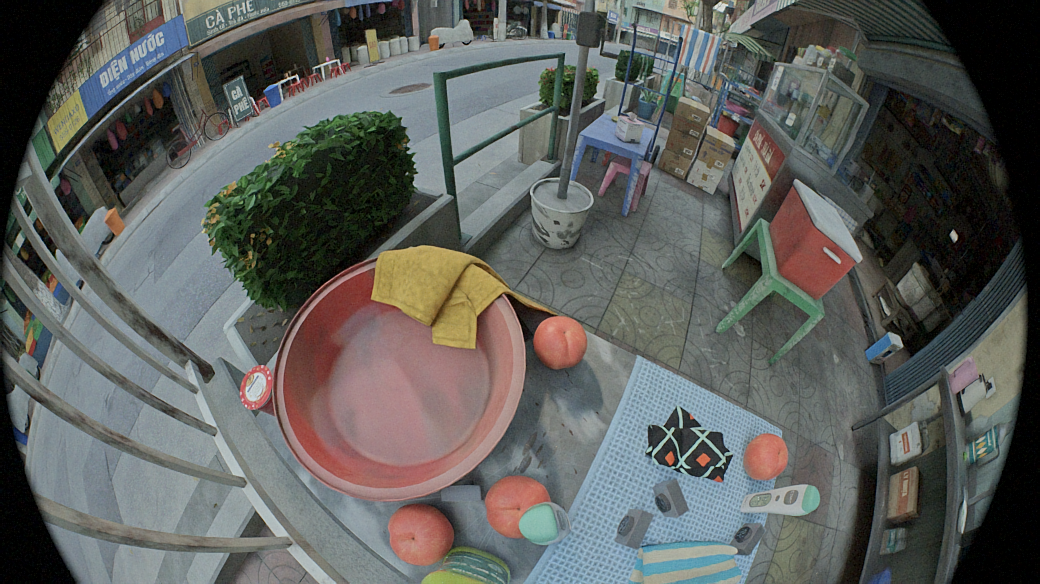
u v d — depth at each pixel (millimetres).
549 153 1737
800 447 841
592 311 1245
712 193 1965
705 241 1590
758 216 1171
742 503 315
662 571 261
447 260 417
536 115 1324
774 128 1027
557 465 379
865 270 1762
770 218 1128
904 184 1255
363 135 603
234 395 461
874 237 2127
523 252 1432
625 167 1541
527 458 385
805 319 1274
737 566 240
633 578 272
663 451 359
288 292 631
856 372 1038
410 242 913
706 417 413
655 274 1391
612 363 474
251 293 564
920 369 580
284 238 557
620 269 1396
